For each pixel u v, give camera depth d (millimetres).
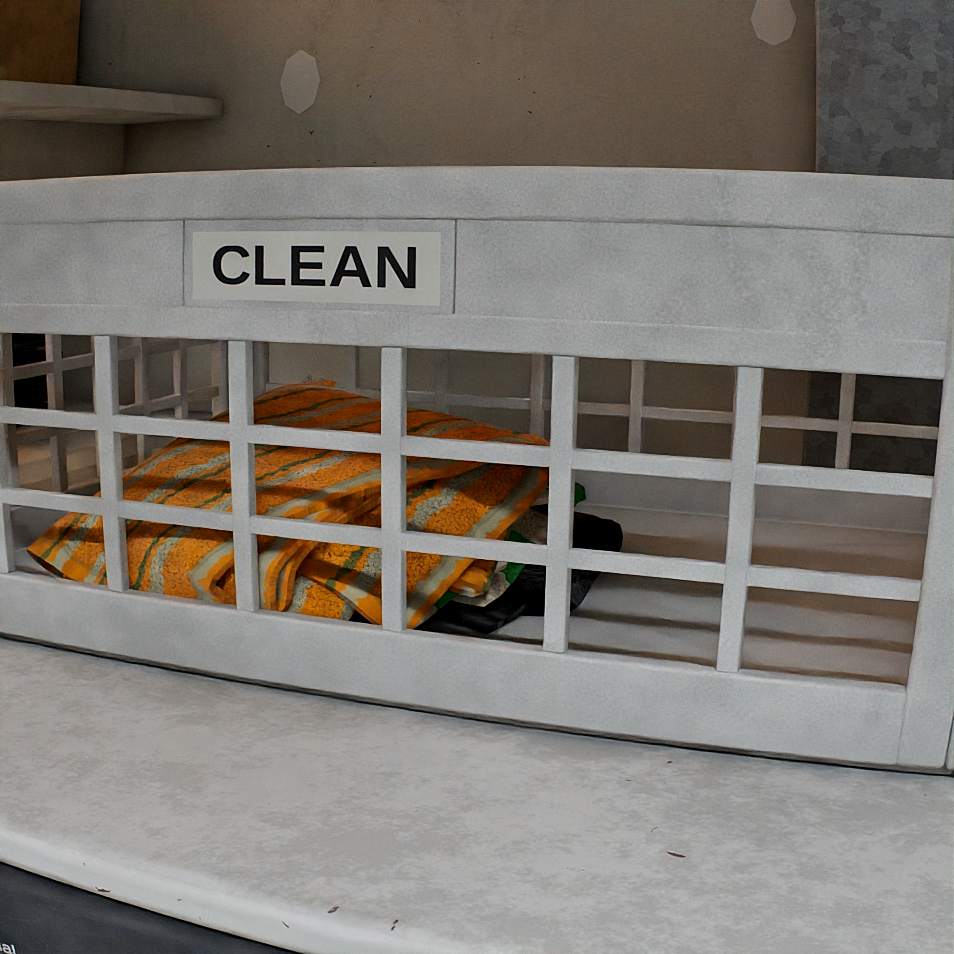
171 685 535
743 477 442
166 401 830
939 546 421
